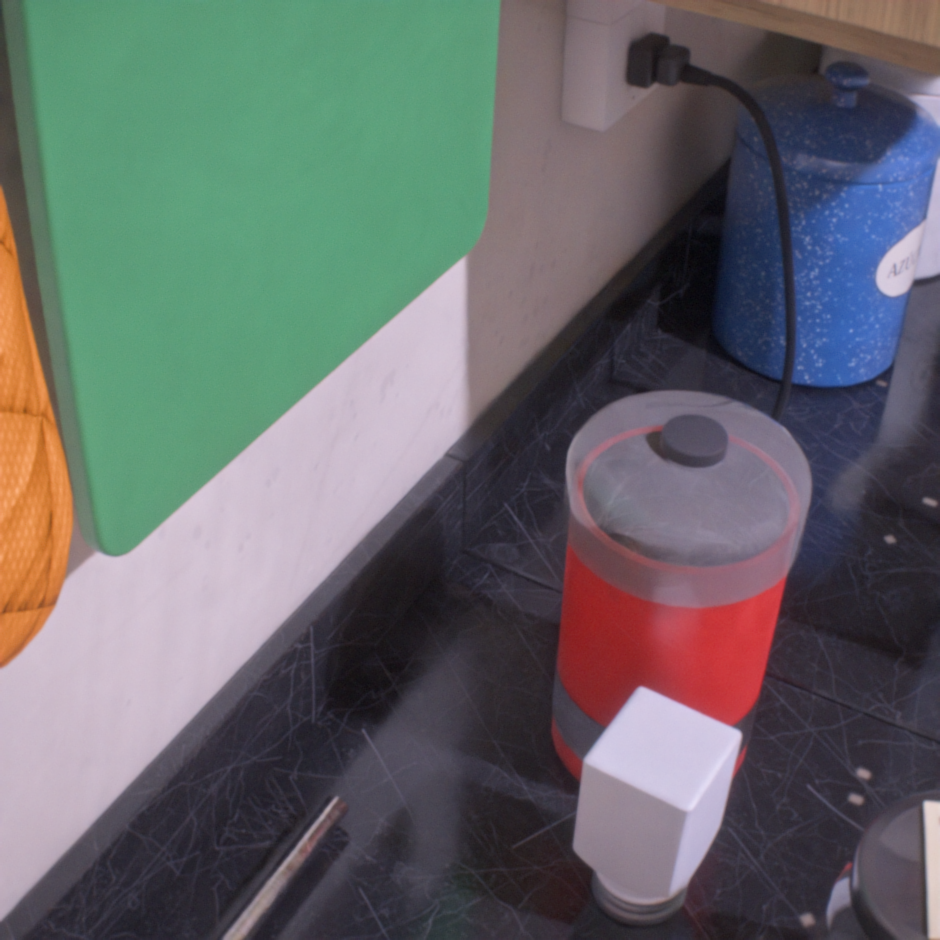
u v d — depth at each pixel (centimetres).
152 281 38.2
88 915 52.0
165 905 56.5
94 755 51.5
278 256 43.4
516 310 72.8
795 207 78.0
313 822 58.1
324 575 63.6
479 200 54.8
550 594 71.2
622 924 56.2
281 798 61.1
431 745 63.6
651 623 53.4
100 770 52.2
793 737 63.9
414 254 51.6
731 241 83.8
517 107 64.8
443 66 48.2
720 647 54.1
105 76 33.2
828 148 75.8
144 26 33.7
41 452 21.6
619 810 51.3
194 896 56.9
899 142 76.5
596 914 56.6
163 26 34.4
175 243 38.5
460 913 56.6
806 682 66.6
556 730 62.3
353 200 46.2
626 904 55.2
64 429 38.1
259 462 55.3
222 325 42.1
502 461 74.2
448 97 49.4
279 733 61.6
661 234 87.4
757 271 82.2
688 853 51.8
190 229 38.8
